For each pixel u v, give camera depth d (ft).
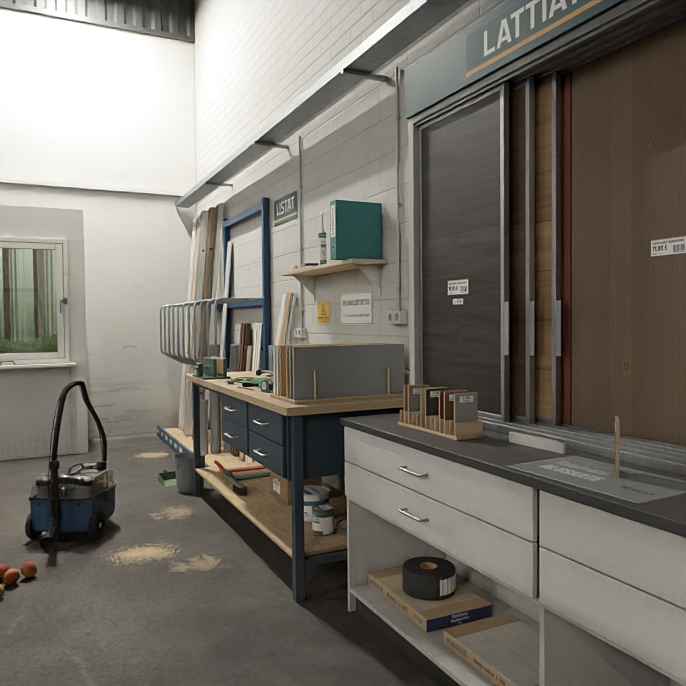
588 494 5.060
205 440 19.109
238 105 19.543
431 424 7.821
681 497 4.932
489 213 8.038
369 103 12.052
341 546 10.013
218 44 21.430
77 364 20.543
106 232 23.240
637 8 5.970
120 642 8.401
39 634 8.638
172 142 24.206
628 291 6.744
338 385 10.070
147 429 24.033
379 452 8.181
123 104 23.401
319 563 9.698
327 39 13.671
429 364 9.329
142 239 23.802
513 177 7.866
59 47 22.421
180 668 7.757
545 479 5.524
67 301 20.281
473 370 8.398
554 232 7.483
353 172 12.707
